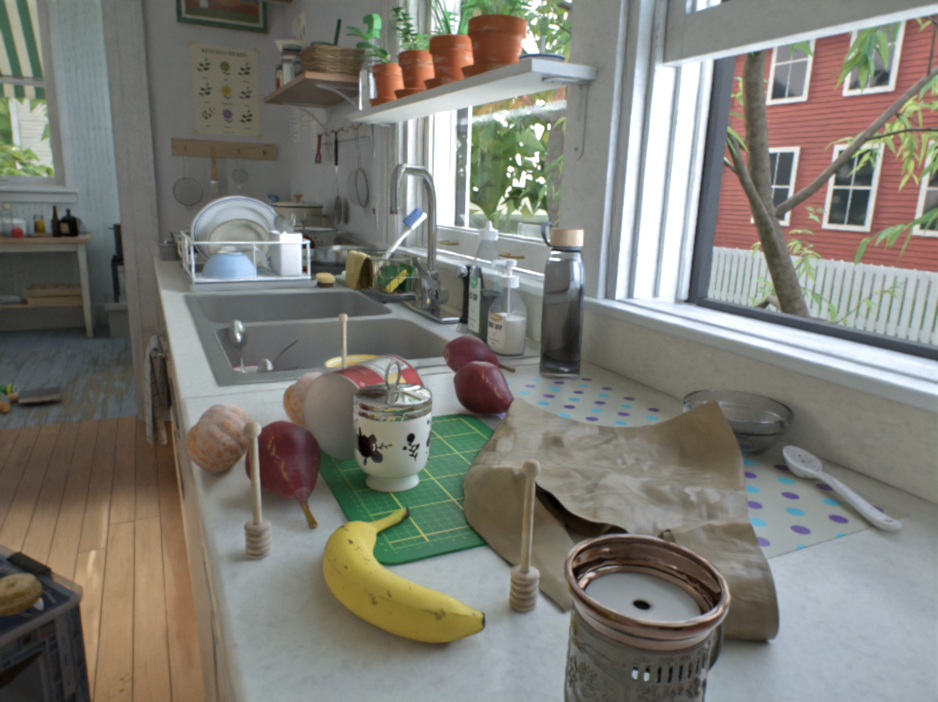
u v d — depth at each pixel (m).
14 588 1.299
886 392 0.658
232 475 0.656
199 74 3.088
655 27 1.003
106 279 5.399
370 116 1.749
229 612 0.448
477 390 0.829
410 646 0.420
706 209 1.099
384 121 1.870
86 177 5.180
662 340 0.972
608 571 0.354
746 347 0.809
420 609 0.415
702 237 1.111
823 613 0.469
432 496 0.619
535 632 0.438
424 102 1.424
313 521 0.557
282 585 0.480
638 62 1.011
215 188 3.198
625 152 1.045
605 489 0.599
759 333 0.850
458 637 0.418
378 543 0.535
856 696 0.391
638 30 0.998
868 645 0.436
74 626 1.372
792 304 3.580
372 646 0.419
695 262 1.130
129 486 2.627
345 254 2.020
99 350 4.668
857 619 0.463
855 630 0.451
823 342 0.852
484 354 0.995
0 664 1.237
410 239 1.948
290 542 0.537
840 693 0.393
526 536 0.452
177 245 2.357
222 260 1.773
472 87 1.192
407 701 0.375
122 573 2.048
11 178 5.009
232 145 3.205
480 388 0.829
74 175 5.133
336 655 0.410
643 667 0.299
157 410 2.356
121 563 2.101
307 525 0.565
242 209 1.982
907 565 0.535
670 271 1.133
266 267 2.051
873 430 0.694
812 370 0.730
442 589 0.481
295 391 0.766
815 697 0.389
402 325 1.456
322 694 0.378
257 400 0.884
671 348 0.956
